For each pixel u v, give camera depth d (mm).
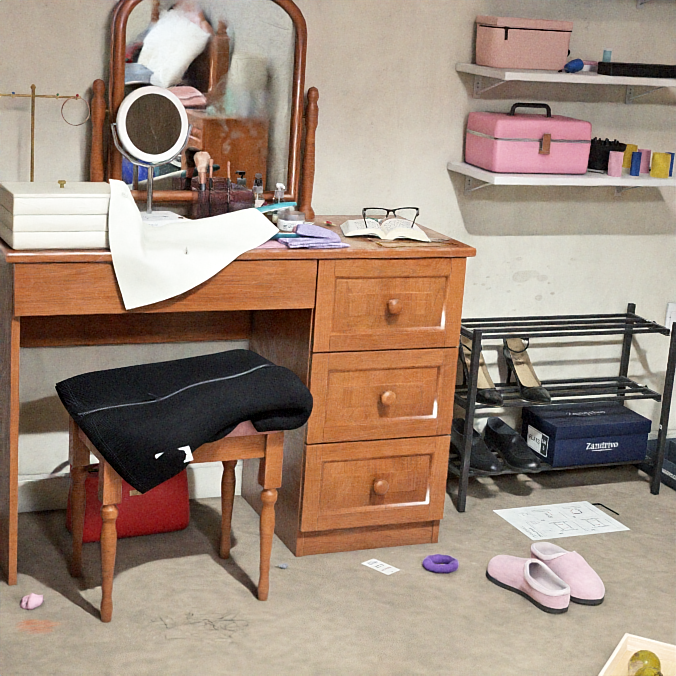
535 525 3683
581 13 3794
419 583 3279
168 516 3441
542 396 3746
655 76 3646
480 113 3665
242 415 2895
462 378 3945
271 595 3161
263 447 3033
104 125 3380
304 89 3549
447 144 3741
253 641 2938
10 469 3050
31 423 3501
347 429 3320
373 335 3282
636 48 3886
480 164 3636
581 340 4066
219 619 3027
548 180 3574
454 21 3658
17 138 3310
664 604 3258
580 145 3630
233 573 3263
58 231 2952
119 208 2983
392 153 3687
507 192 3848
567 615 3165
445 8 3639
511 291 3933
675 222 4085
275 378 3012
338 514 3370
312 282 3188
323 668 2844
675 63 3947
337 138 3617
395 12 3590
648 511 3843
